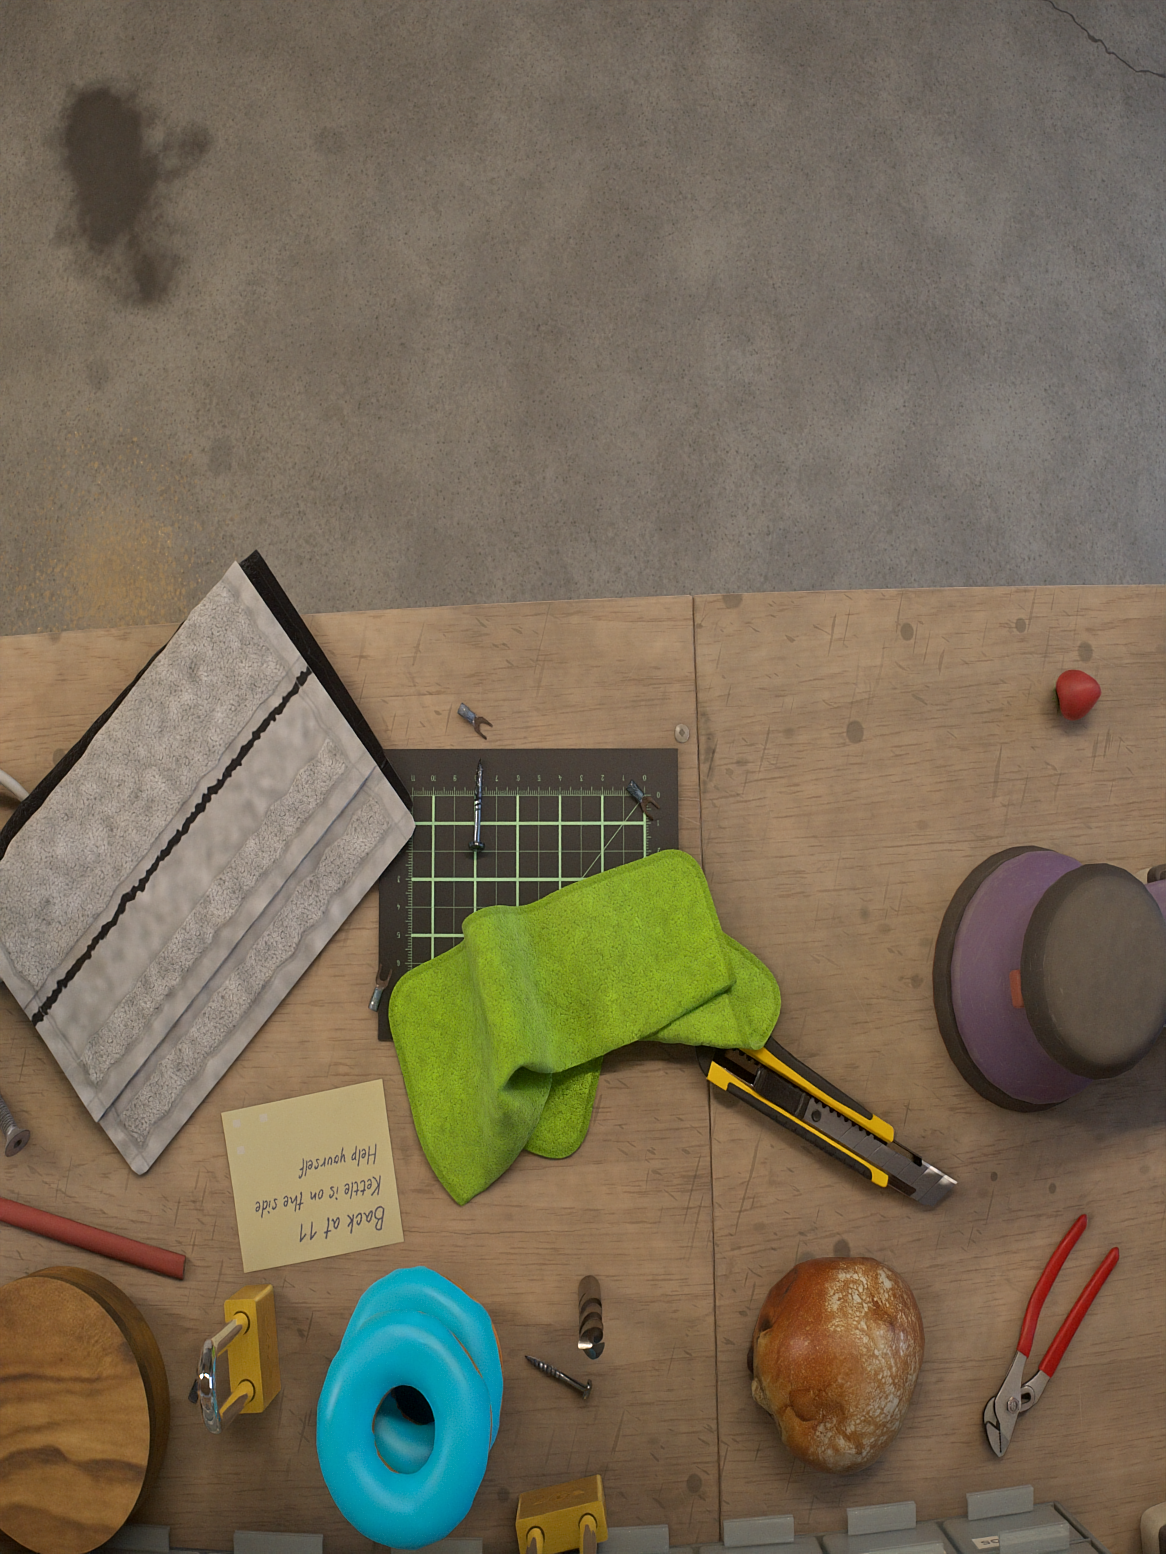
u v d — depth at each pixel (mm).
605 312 1815
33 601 1770
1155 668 861
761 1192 828
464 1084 819
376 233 1821
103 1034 815
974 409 1810
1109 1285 825
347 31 1850
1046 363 1818
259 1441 810
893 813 850
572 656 857
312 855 832
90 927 820
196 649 837
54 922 815
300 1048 832
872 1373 759
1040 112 1854
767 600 861
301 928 830
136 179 1825
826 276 1824
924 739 855
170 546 1778
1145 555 1796
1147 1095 836
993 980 787
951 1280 825
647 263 1822
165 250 1817
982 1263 826
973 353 1817
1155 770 855
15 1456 740
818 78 1852
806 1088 821
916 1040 838
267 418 1796
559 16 1855
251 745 833
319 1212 823
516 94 1843
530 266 1819
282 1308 818
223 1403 715
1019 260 1832
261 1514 806
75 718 849
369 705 852
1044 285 1829
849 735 854
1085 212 1841
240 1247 821
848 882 846
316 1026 834
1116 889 705
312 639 847
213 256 1816
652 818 845
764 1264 824
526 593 1778
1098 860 849
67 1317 748
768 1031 820
